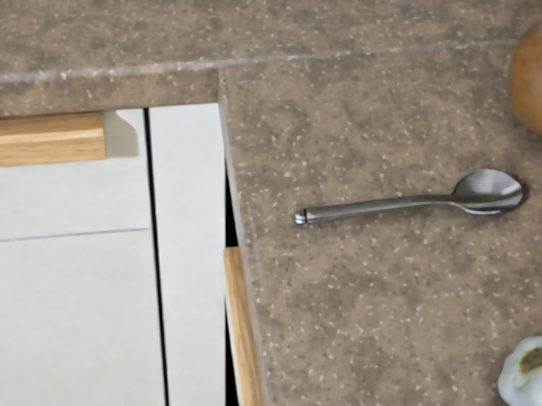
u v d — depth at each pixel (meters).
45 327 0.989
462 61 0.765
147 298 0.977
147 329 1.011
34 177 0.846
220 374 1.082
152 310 0.991
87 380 1.060
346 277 0.641
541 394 0.555
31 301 0.959
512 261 0.652
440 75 0.755
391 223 0.669
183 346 1.039
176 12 0.792
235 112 0.727
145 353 1.039
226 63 0.761
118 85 0.761
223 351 1.053
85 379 1.059
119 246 0.919
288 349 0.608
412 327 0.620
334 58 0.764
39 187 0.855
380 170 0.697
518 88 0.693
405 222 0.669
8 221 0.879
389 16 0.795
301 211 0.664
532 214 0.676
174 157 0.850
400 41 0.777
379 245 0.657
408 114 0.730
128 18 0.787
